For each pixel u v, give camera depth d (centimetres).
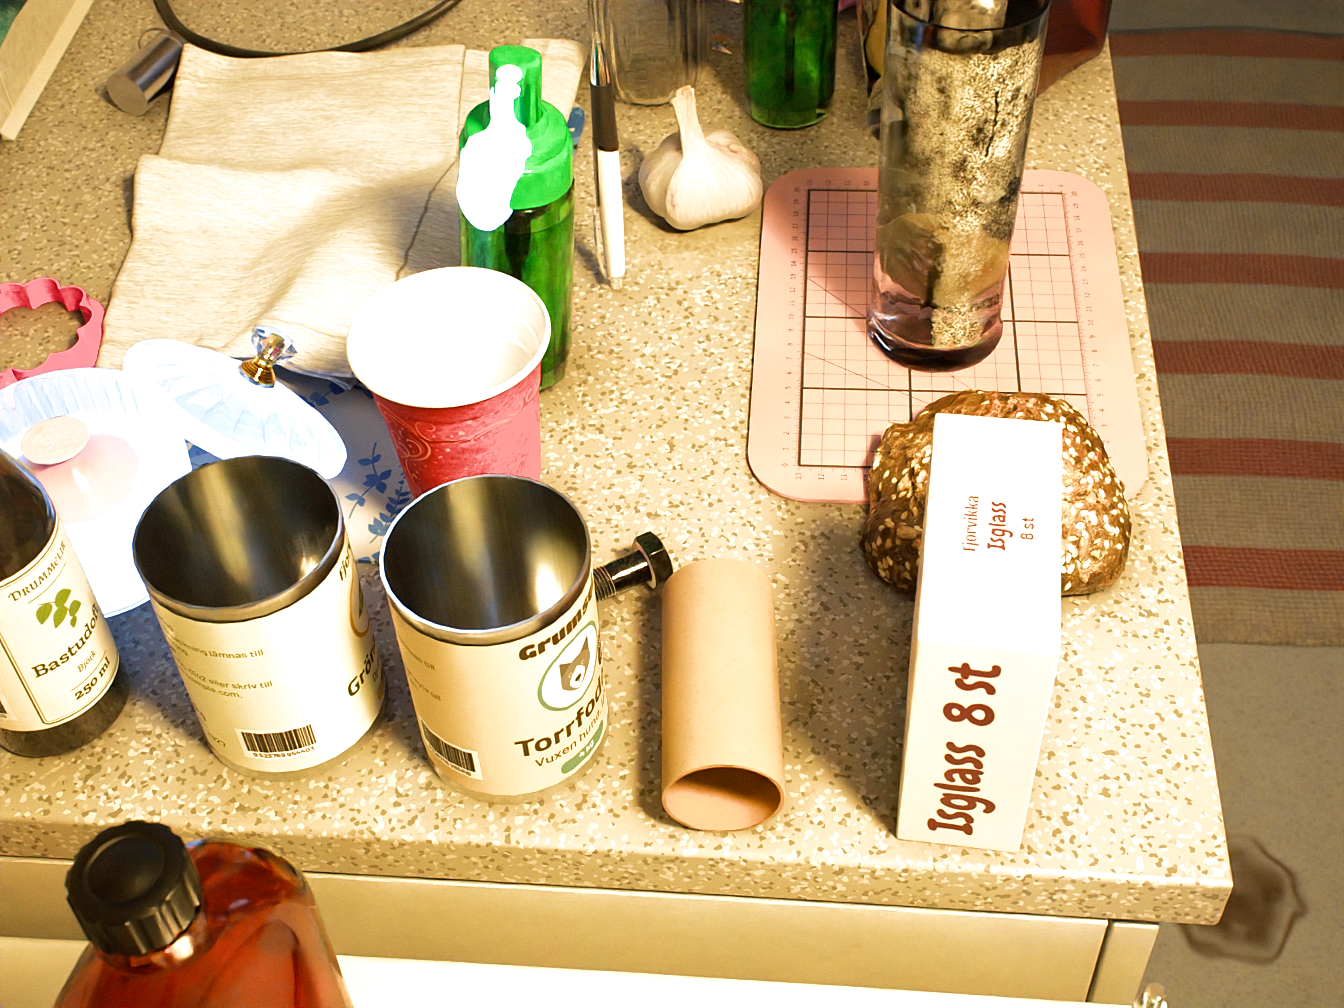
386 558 60.8
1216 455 199.6
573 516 61.9
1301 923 160.0
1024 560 57.1
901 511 71.5
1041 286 84.2
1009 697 56.5
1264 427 202.4
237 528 66.3
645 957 70.0
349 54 99.3
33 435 70.5
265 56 99.8
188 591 66.2
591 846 64.2
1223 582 186.4
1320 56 252.1
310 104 95.9
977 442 60.9
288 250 86.1
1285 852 165.0
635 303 84.9
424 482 69.7
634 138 94.2
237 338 80.2
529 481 62.5
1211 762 65.8
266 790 66.4
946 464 60.2
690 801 64.7
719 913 66.8
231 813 65.7
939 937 66.7
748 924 67.3
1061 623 70.5
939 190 72.4
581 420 79.5
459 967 66.6
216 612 59.0
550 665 60.4
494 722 61.7
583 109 96.2
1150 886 62.6
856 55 98.8
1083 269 84.9
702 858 64.0
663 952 69.5
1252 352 211.1
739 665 64.2
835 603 71.6
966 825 62.5
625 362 82.1
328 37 102.0
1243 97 246.7
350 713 65.8
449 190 86.6
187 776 67.0
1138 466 75.9
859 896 65.0
